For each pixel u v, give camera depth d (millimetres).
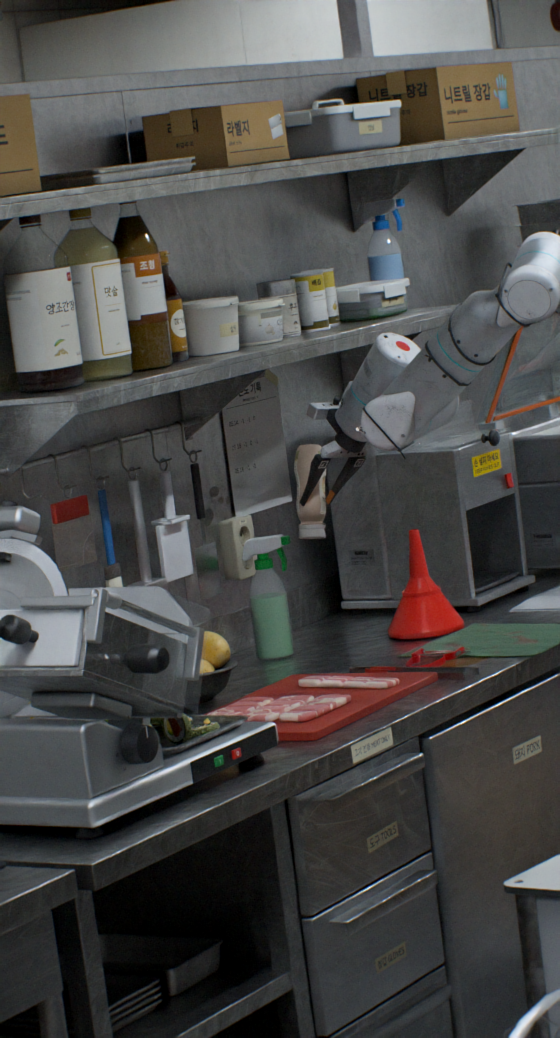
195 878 4510
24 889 3792
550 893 3401
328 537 5768
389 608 5734
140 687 4088
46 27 8924
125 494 5175
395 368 5073
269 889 4382
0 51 8912
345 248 5868
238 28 8536
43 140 5001
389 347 5078
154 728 4339
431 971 4731
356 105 5477
